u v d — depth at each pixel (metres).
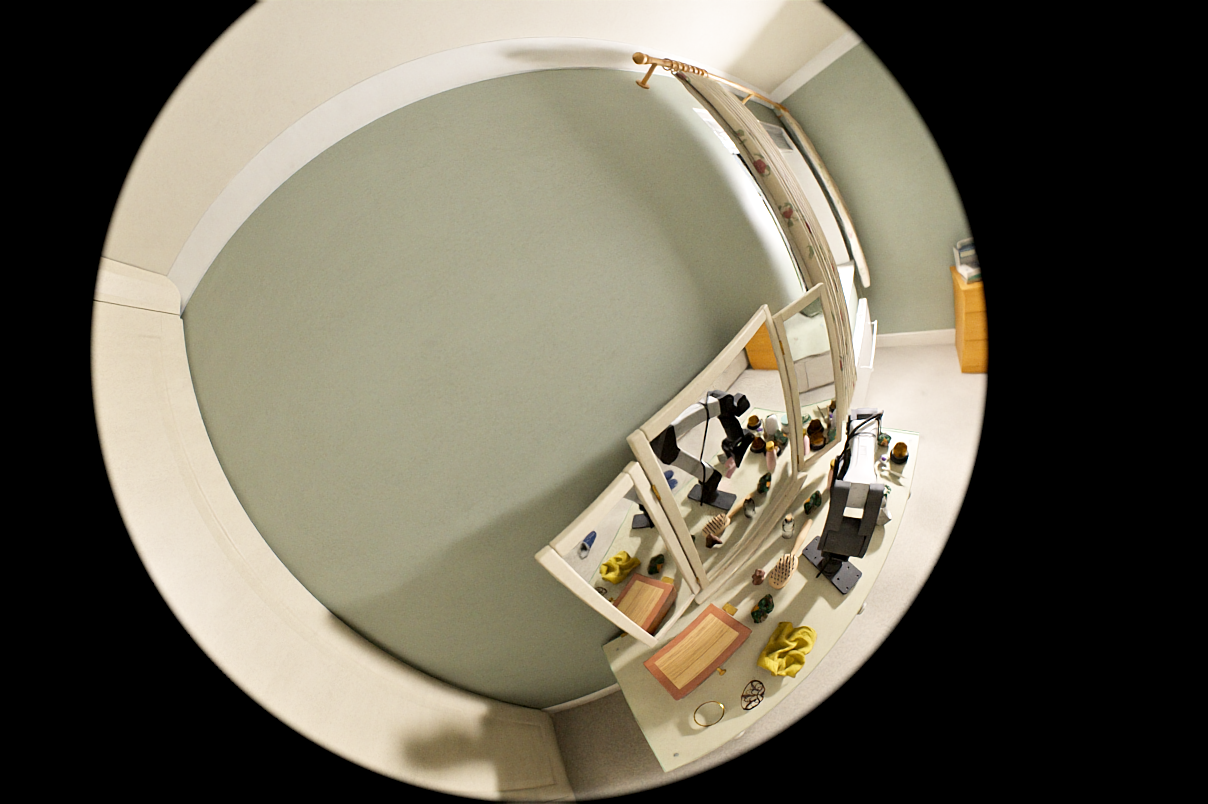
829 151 0.573
